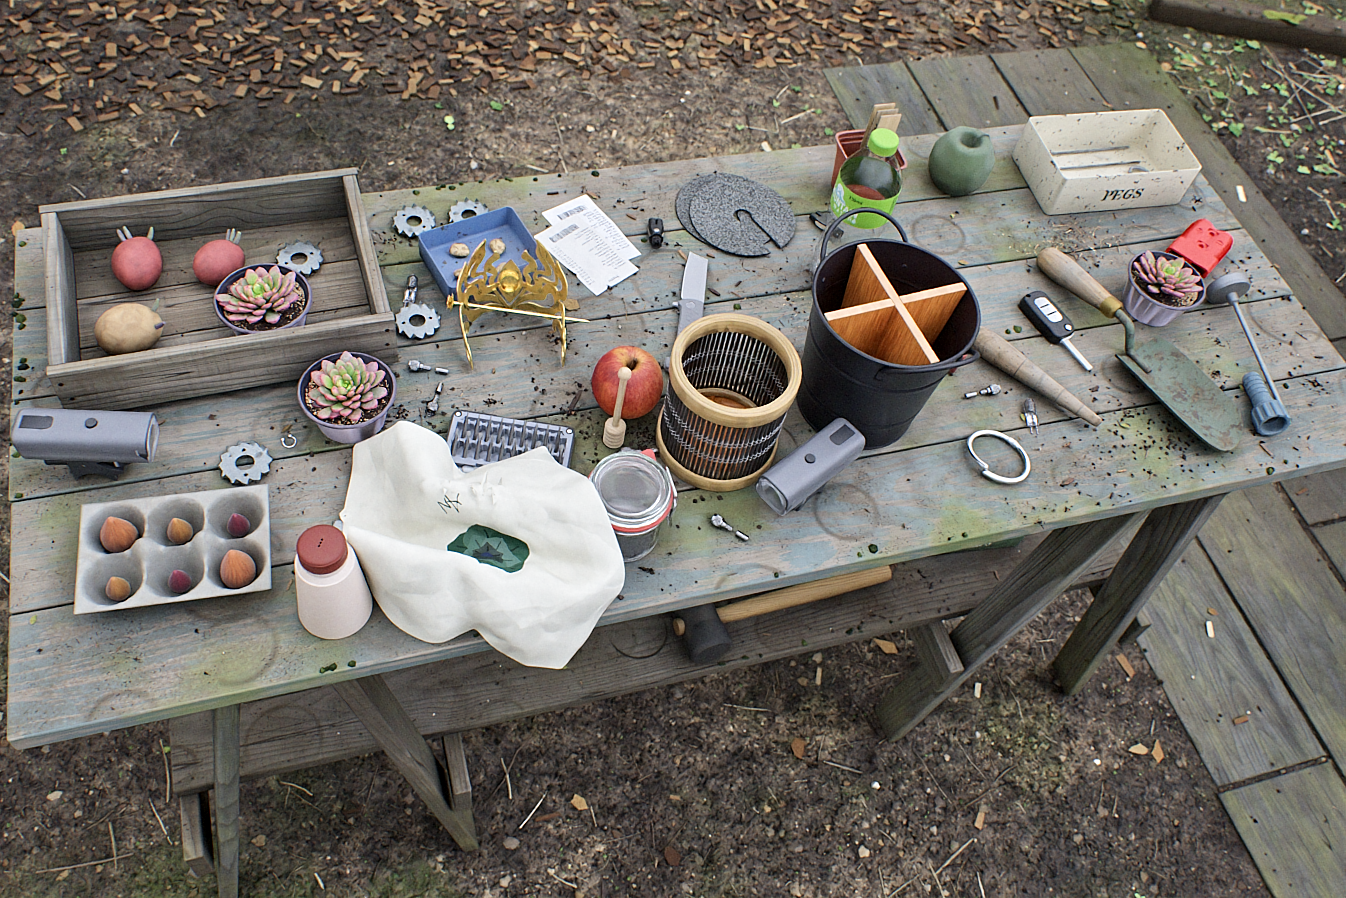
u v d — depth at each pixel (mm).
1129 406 1239
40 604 955
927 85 2804
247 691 938
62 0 2584
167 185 2292
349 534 927
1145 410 1237
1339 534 2173
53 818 1593
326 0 2692
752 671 1856
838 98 2733
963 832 1743
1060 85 2873
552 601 959
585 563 982
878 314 1067
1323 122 2920
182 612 967
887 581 1631
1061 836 1758
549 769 1722
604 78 2667
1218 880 1755
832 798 1747
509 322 1193
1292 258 2611
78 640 942
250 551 987
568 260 1252
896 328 1072
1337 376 1304
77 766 1636
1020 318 1292
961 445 1177
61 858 1565
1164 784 1835
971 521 1125
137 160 2318
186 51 2534
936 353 1149
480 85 2601
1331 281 2587
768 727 1804
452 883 1611
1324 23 3074
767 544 1079
